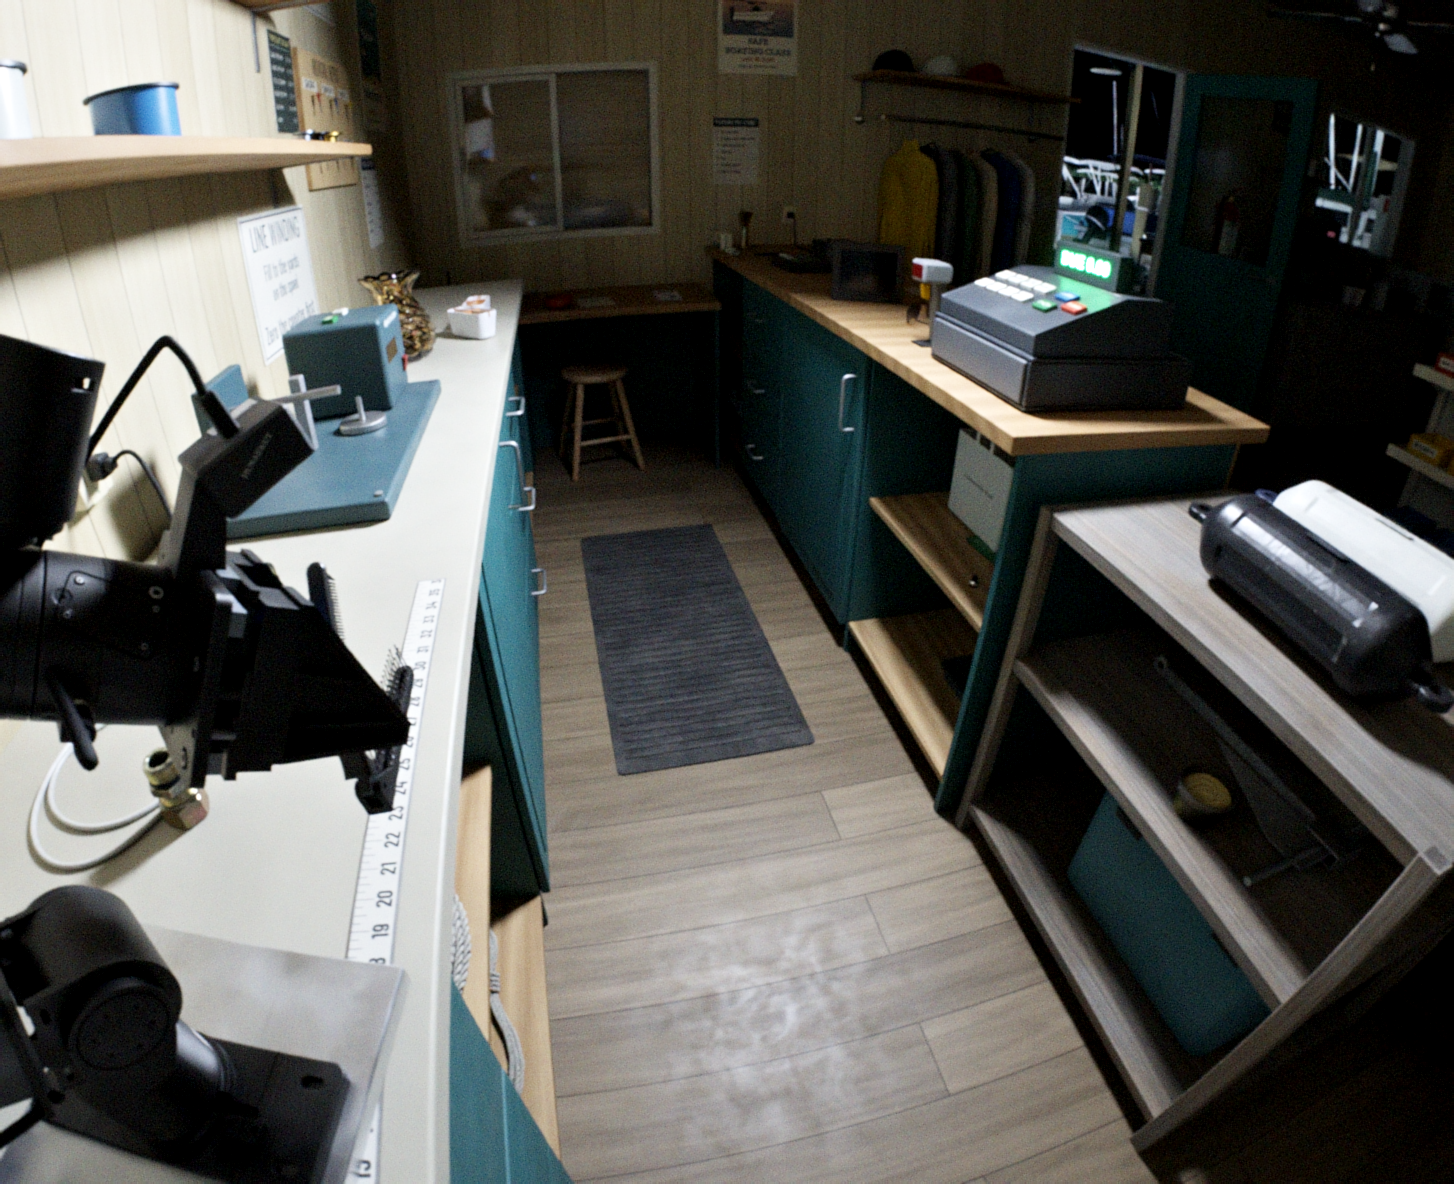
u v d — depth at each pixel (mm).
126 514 805
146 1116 238
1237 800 958
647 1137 1003
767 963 1291
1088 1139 943
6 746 535
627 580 2452
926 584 2055
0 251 544
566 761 1756
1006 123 3110
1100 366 1169
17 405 162
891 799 1640
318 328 1100
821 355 1957
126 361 810
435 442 1136
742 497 3002
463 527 883
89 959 218
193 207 982
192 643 224
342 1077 306
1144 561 998
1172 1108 840
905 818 1590
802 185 3125
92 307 725
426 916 428
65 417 179
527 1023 1078
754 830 1574
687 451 3428
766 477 2695
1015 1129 978
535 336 3222
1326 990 609
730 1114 1038
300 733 277
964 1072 1077
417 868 460
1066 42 2923
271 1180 254
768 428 2589
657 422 3564
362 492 908
